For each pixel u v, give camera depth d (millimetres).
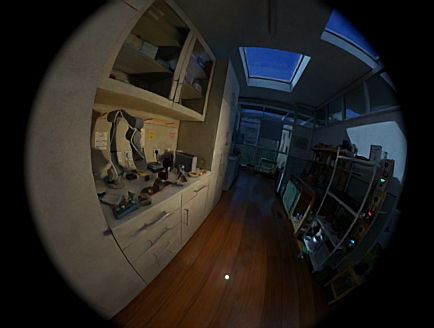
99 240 205
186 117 1056
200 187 1096
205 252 1000
